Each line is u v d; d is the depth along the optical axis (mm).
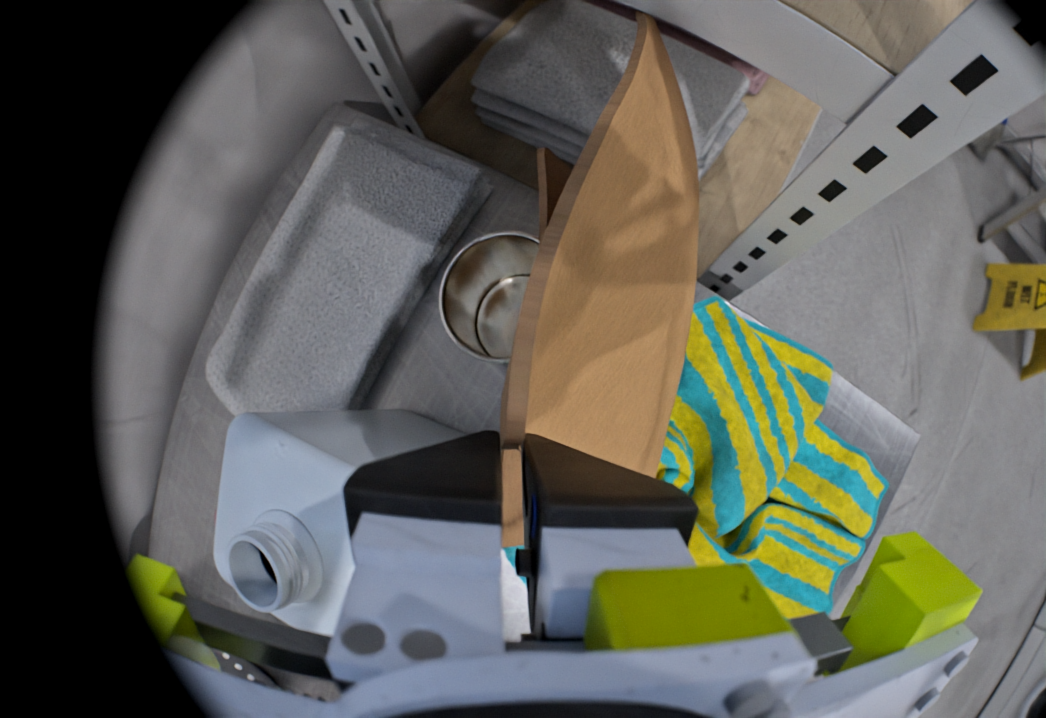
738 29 147
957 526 1292
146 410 254
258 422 128
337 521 123
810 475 316
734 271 378
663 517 77
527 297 96
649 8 157
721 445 298
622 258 161
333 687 285
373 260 285
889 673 56
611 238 146
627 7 405
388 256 285
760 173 465
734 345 318
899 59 126
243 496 119
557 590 60
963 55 95
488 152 438
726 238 457
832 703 51
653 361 213
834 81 147
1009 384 1339
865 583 84
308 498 122
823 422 332
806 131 474
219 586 277
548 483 81
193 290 273
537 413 157
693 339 317
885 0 128
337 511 124
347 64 305
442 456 90
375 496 64
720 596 55
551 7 358
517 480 249
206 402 285
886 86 131
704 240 455
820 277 1269
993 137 1245
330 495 125
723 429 296
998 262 1358
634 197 152
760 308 1246
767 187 465
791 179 1275
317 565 116
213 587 276
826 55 137
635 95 131
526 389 93
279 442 127
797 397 307
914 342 1295
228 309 290
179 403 280
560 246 102
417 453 89
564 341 152
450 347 309
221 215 268
